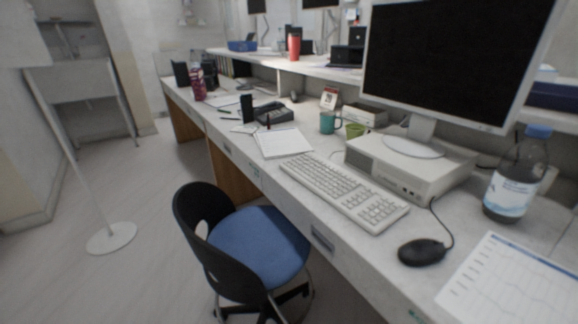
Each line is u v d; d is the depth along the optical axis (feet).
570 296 1.552
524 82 1.806
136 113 10.165
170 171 8.057
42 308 4.164
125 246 5.316
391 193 2.528
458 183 2.607
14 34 3.501
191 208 2.765
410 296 1.573
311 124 4.322
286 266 2.599
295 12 14.054
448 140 3.633
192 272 4.722
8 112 5.855
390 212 2.151
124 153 9.282
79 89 8.061
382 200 2.307
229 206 3.395
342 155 3.280
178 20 21.415
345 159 3.041
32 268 4.868
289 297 3.886
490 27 1.877
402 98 2.659
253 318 3.959
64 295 4.361
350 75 3.953
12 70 6.886
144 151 9.401
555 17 1.593
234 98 5.922
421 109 2.518
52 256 5.117
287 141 3.614
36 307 4.181
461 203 2.369
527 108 2.307
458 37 2.069
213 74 6.804
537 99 2.284
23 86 7.256
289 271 2.580
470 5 1.941
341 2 5.822
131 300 4.258
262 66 7.674
